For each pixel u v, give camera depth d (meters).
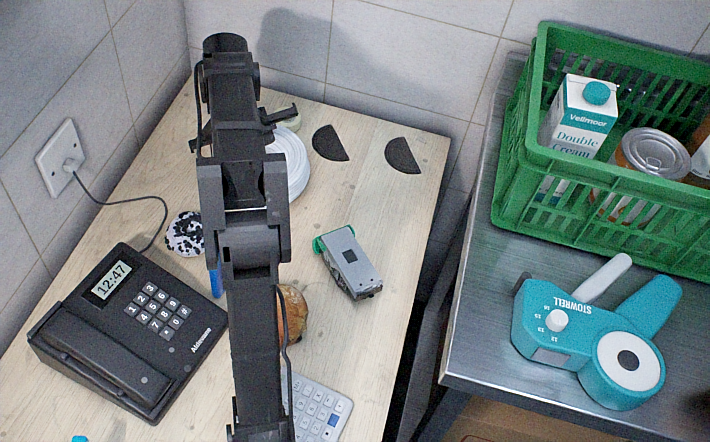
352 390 0.906
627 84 1.050
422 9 1.061
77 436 0.703
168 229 1.001
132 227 1.025
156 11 1.076
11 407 0.831
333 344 0.946
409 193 1.147
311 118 1.231
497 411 1.119
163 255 1.001
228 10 1.161
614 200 0.839
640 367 0.765
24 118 0.801
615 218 0.936
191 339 0.893
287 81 1.260
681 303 0.890
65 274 0.958
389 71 1.178
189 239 0.989
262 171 0.611
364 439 0.866
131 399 0.826
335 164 1.166
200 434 0.841
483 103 1.182
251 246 0.608
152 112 1.170
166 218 1.044
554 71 1.052
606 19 0.995
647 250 0.900
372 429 0.876
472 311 0.837
